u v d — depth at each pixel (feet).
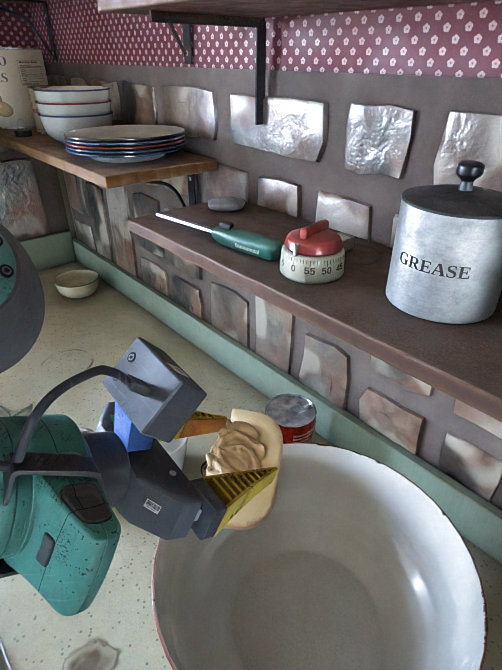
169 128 2.927
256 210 2.532
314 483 2.140
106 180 2.370
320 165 2.239
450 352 1.325
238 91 2.487
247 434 1.558
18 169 4.546
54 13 3.800
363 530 2.057
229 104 2.575
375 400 2.468
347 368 2.563
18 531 0.872
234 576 1.946
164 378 1.043
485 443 2.074
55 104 2.916
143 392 1.031
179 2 1.540
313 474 2.126
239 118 2.519
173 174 2.611
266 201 2.576
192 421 1.488
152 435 1.037
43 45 4.171
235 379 3.374
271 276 1.775
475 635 1.446
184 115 2.887
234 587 1.918
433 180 1.836
